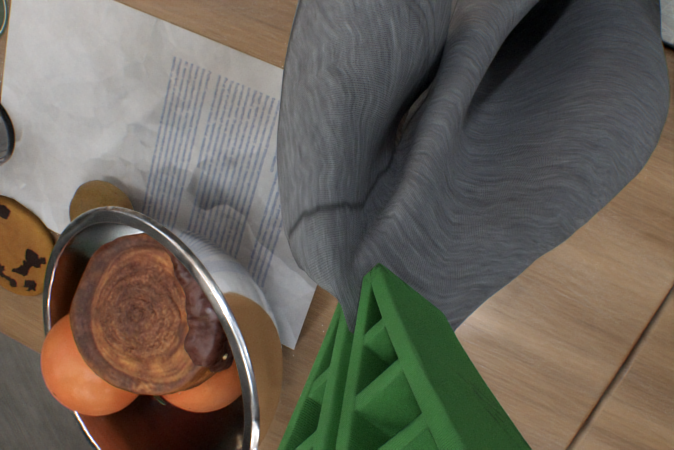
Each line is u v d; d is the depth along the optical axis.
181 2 0.505
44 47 0.556
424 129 0.159
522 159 0.183
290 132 0.146
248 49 0.503
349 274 0.121
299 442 0.100
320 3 0.157
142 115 0.551
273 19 0.489
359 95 0.146
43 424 2.078
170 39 0.519
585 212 0.182
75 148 0.584
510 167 0.179
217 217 0.566
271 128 0.521
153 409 0.600
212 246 0.500
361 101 0.146
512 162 0.182
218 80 0.519
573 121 0.205
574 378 0.521
